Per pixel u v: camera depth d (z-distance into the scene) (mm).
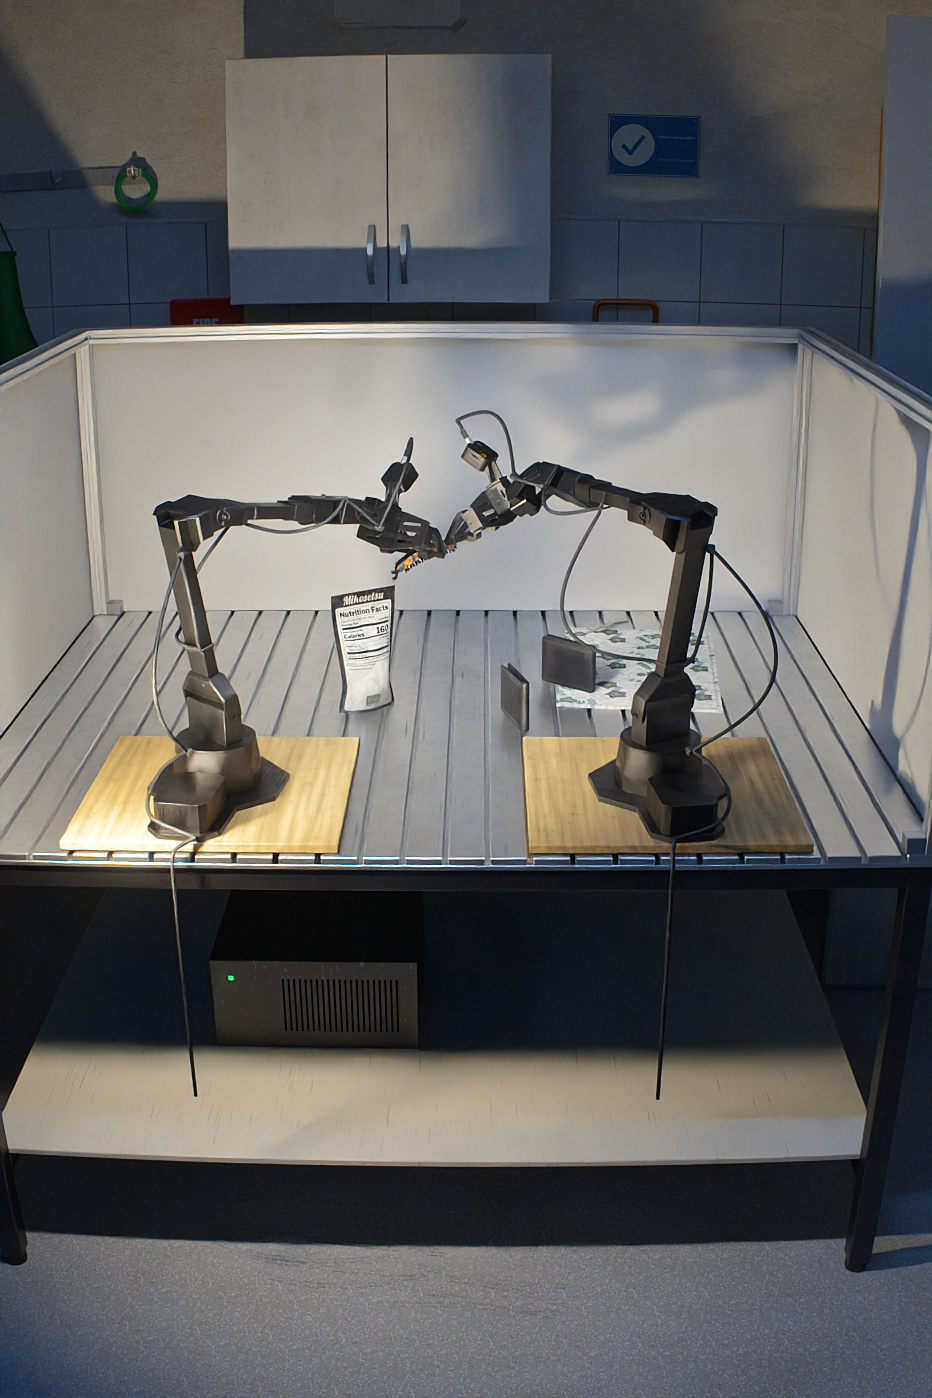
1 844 2154
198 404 3056
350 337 2979
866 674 2596
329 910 2792
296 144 3206
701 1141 2424
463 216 3258
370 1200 2627
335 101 3170
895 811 2270
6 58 3415
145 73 3431
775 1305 2360
